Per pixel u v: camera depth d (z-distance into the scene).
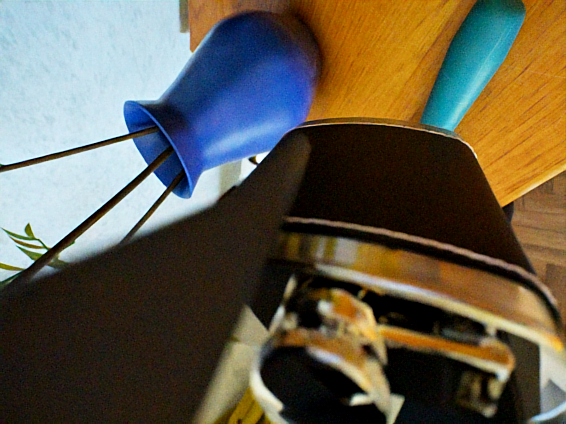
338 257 0.052
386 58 0.245
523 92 0.200
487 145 0.231
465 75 0.180
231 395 1.269
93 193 0.480
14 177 0.361
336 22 0.256
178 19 0.398
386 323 0.050
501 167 0.233
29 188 0.385
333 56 0.275
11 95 0.304
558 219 1.024
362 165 0.081
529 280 0.050
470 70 0.177
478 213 0.065
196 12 0.362
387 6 0.224
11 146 0.335
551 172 0.215
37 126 0.343
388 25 0.230
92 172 0.450
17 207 0.390
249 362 1.335
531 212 1.065
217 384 1.274
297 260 0.052
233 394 1.272
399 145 0.093
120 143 0.457
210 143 0.225
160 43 0.399
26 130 0.336
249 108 0.229
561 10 0.171
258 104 0.231
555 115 0.196
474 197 0.071
